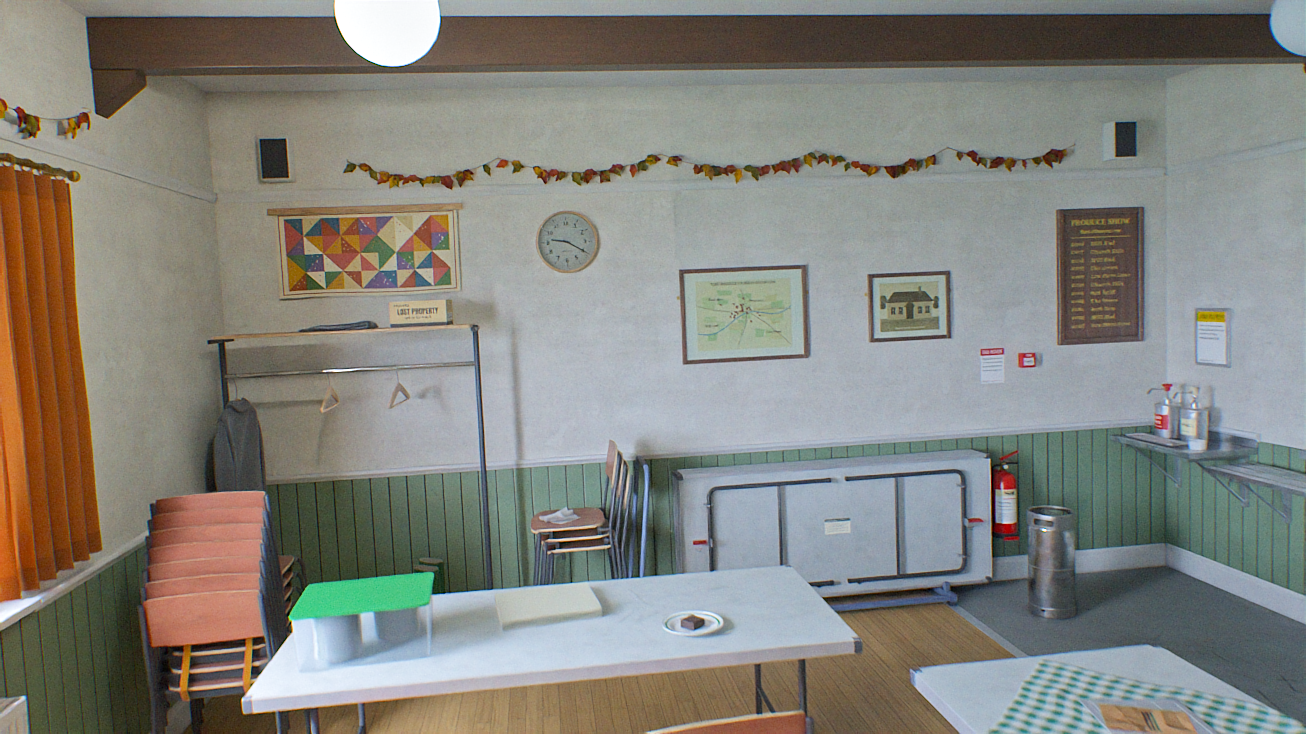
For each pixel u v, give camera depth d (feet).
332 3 10.752
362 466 15.497
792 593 10.081
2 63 9.062
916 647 14.166
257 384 15.172
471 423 15.695
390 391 15.473
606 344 15.916
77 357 9.682
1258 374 15.180
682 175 15.890
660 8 11.478
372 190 15.142
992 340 16.883
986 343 16.871
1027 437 17.092
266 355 15.159
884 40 12.154
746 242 16.126
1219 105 15.724
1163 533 17.614
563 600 9.868
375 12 7.462
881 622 15.284
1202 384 16.481
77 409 9.692
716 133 15.919
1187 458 15.114
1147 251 17.180
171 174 13.165
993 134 16.607
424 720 12.409
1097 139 16.887
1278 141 14.525
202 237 14.261
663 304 16.003
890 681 12.990
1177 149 16.801
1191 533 16.937
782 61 11.992
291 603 11.774
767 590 10.219
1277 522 14.921
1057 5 12.085
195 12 10.857
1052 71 15.922
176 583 10.177
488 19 11.446
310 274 15.083
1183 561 17.123
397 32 7.584
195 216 14.012
